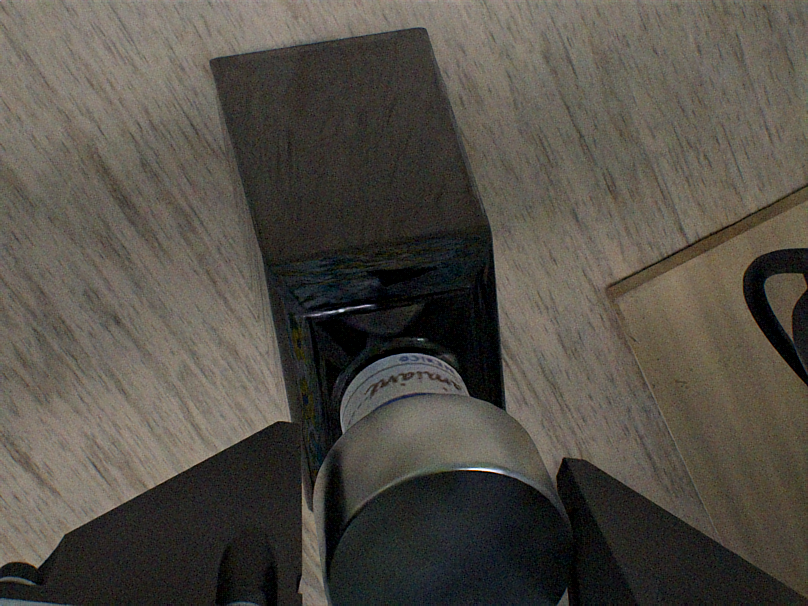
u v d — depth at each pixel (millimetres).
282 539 163
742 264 364
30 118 323
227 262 351
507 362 380
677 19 338
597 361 385
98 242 342
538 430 393
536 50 336
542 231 361
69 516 382
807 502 411
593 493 196
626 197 360
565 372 385
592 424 396
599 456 402
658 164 357
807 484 407
